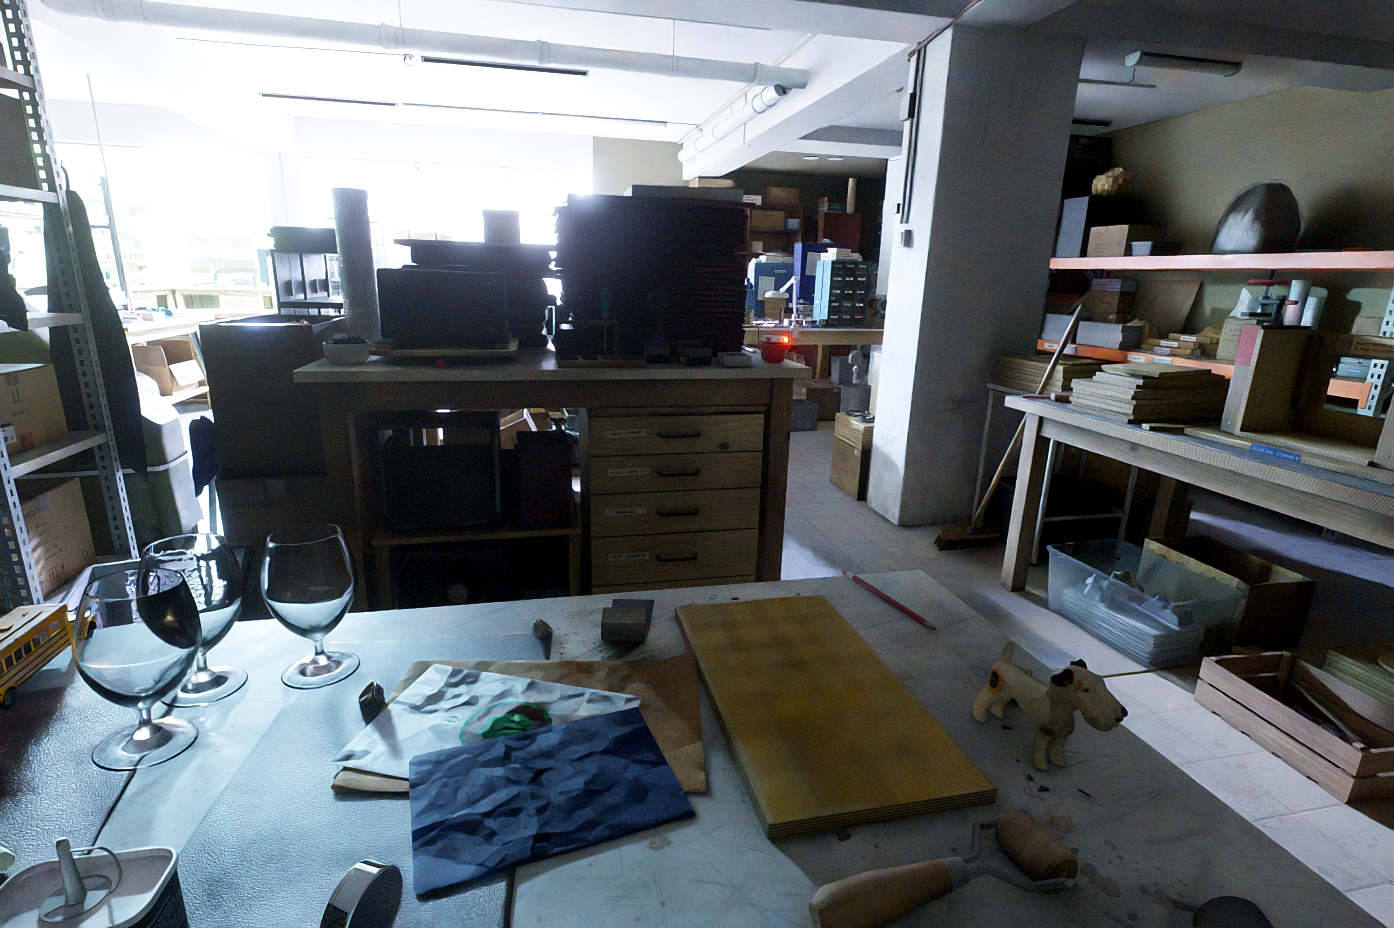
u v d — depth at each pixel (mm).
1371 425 1831
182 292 10593
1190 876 479
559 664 712
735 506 2210
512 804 523
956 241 3200
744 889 460
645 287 2197
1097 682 540
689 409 2089
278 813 512
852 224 7986
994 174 3154
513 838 493
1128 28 3060
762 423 2154
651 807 525
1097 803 544
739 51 4644
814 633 762
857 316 5637
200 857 473
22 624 656
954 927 436
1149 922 443
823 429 5773
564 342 2168
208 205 10917
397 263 11610
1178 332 4859
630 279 2178
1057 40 3053
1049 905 454
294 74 5480
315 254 2846
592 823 509
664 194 2145
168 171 10688
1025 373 3101
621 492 2113
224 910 435
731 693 648
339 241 2133
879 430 3693
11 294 1990
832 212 7920
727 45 4529
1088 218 5308
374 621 794
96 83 5915
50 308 2455
